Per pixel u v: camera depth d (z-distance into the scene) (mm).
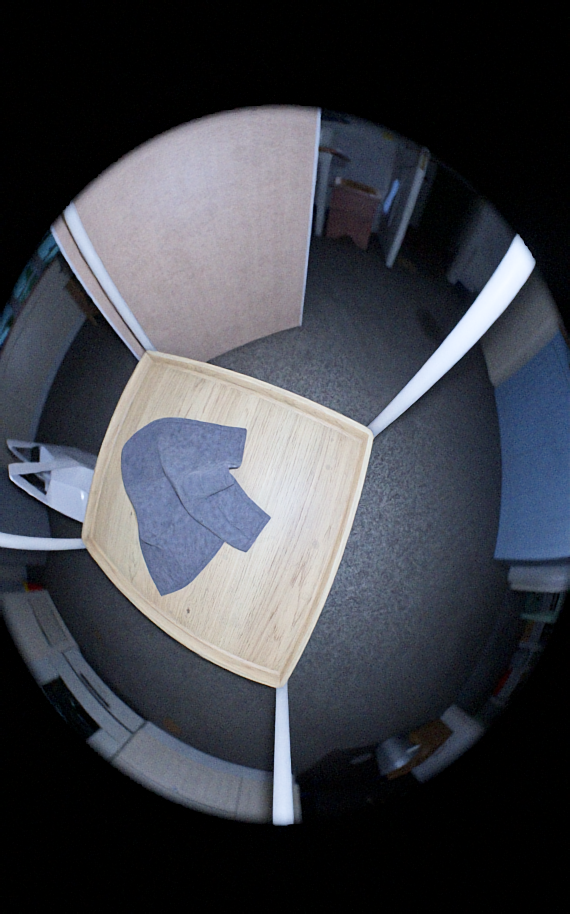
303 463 332
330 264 791
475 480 567
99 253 118
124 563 292
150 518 274
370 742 310
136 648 436
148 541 272
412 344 683
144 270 246
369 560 524
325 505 319
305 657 464
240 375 330
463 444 597
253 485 325
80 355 719
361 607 495
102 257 134
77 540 254
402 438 595
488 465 580
